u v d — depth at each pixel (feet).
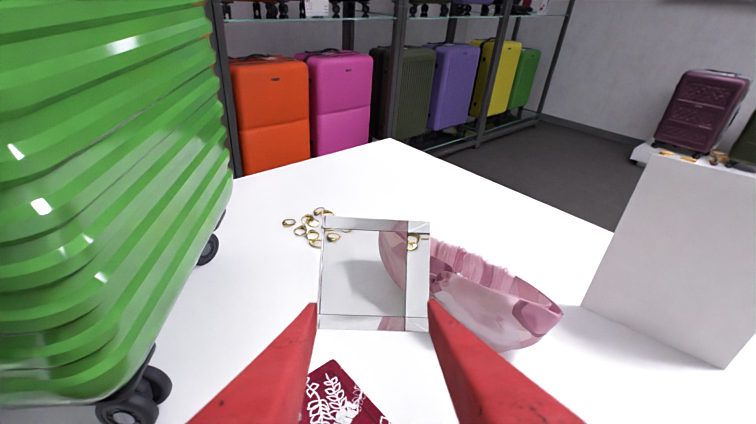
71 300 0.739
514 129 13.316
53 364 0.770
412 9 8.602
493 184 2.620
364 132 9.233
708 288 1.344
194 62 1.242
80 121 0.719
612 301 1.561
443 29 15.594
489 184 2.616
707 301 1.361
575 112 14.300
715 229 1.268
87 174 0.746
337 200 2.310
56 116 0.670
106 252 0.821
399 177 2.630
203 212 1.383
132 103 0.878
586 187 10.215
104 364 0.846
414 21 14.390
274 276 1.700
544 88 13.675
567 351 1.441
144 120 0.963
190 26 1.209
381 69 9.213
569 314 1.606
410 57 9.114
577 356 1.424
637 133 13.067
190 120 1.252
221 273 1.697
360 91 8.604
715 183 1.223
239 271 1.715
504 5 10.100
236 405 0.329
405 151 3.038
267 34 10.962
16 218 0.623
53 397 0.818
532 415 0.308
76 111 0.719
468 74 10.863
